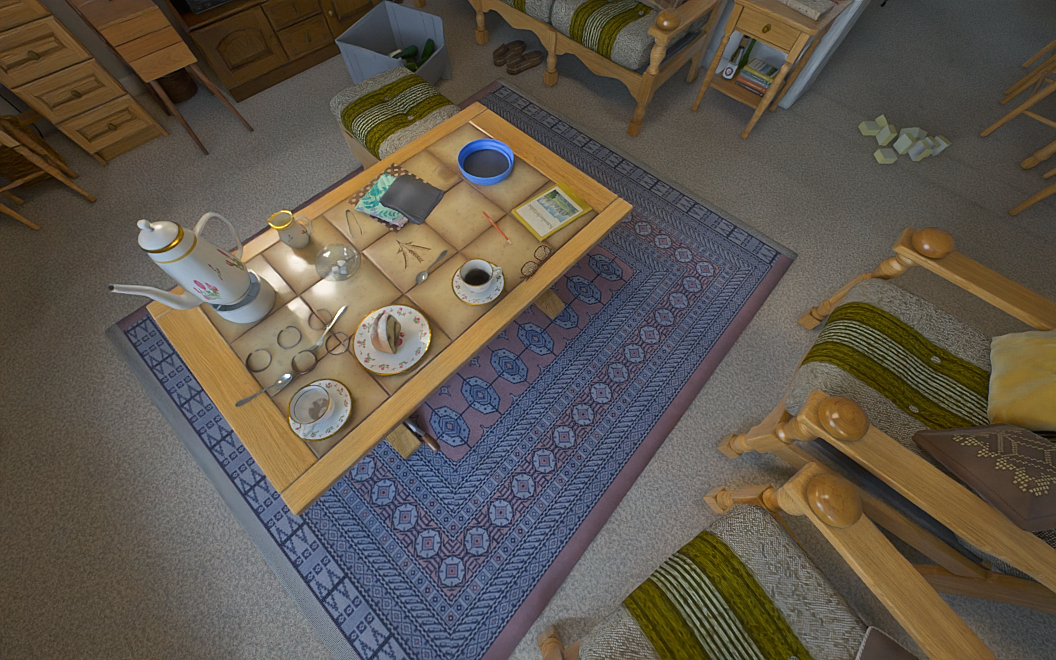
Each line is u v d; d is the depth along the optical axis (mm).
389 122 1498
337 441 837
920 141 2047
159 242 713
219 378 891
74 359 1488
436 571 1206
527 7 2004
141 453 1345
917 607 754
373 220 1105
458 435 1389
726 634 797
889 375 1062
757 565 854
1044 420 928
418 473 1330
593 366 1517
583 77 2341
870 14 2737
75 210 1806
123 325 1548
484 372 1496
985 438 898
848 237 1842
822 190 1973
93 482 1301
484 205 1139
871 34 2624
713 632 797
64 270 1662
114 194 1854
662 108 2230
